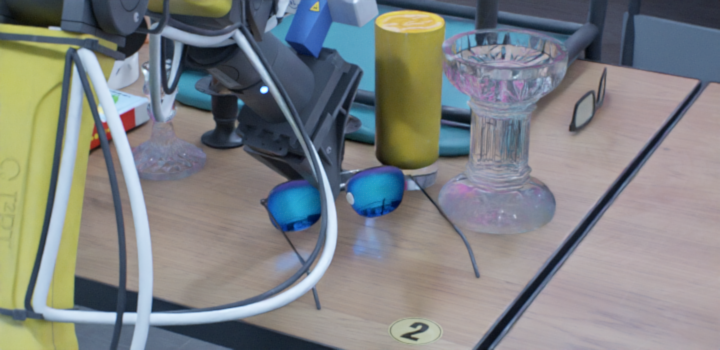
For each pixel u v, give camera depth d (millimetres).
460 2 3499
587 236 1236
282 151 1154
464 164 1373
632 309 1121
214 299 1128
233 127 1412
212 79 1392
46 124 774
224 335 1108
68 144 755
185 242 1218
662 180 1344
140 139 1421
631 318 1108
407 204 1291
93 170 1352
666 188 1328
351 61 1584
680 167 1372
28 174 774
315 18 1164
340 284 1153
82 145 807
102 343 2482
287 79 1131
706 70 2390
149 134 1433
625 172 1361
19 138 775
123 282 747
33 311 764
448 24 1706
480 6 1305
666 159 1389
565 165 1374
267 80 984
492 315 1110
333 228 917
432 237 1231
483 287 1151
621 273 1175
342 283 1154
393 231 1241
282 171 1214
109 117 750
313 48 1171
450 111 1410
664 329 1093
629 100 1532
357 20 1155
